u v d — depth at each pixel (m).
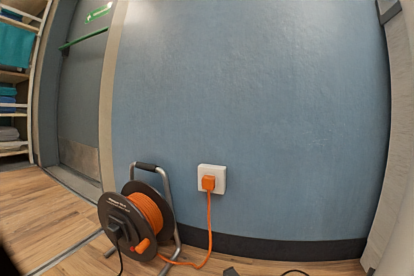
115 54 0.553
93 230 0.421
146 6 0.530
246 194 0.453
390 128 0.377
